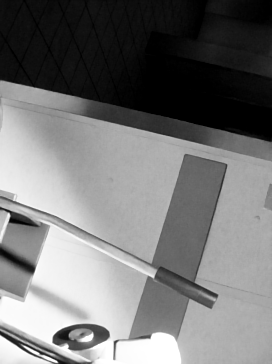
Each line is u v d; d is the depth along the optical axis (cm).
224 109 506.8
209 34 650.9
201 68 449.2
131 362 10.9
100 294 148.4
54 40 276.9
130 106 449.2
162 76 480.7
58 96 168.1
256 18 655.0
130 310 146.1
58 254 153.2
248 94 465.4
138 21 410.3
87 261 151.6
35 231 144.0
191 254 148.1
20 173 162.1
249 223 149.2
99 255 151.5
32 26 249.5
